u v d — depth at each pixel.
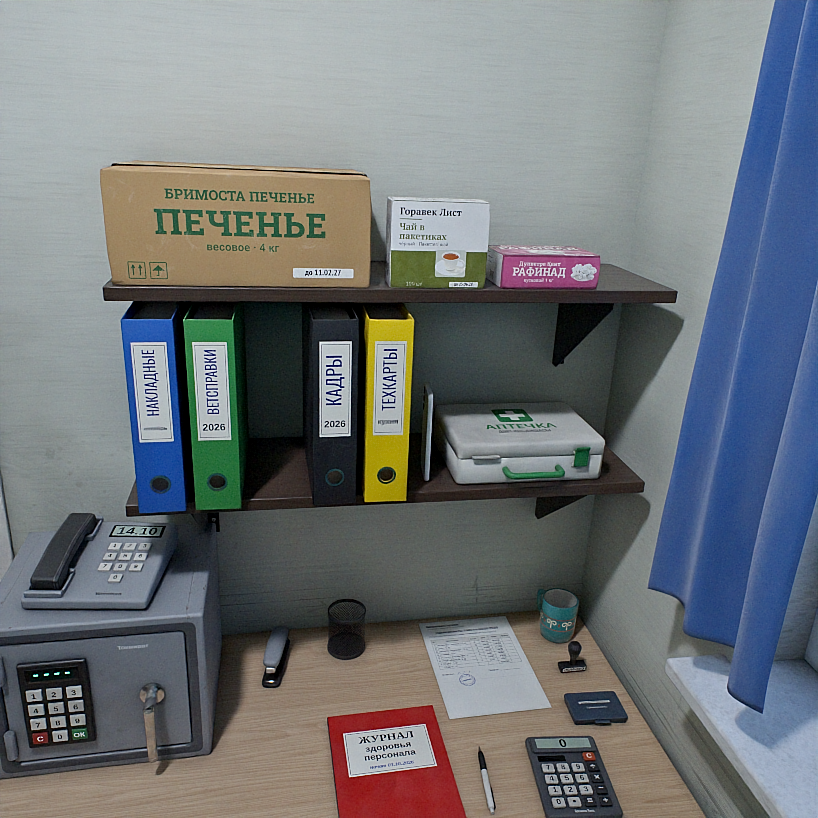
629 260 1.508
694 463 1.138
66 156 1.260
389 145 1.347
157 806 1.230
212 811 1.225
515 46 1.327
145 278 1.100
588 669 1.588
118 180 1.048
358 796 1.251
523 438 1.342
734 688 0.999
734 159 1.164
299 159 1.328
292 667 1.552
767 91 0.955
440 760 1.329
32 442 1.420
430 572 1.690
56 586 1.215
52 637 1.190
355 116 1.320
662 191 1.377
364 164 1.351
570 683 1.545
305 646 1.616
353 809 1.227
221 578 1.597
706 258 1.242
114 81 1.234
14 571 1.318
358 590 1.671
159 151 1.283
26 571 1.320
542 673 1.569
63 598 1.214
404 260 1.160
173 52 1.235
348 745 1.352
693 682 1.154
